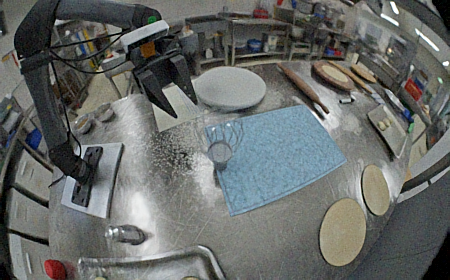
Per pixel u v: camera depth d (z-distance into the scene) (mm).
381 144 321
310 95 454
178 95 499
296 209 251
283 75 579
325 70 576
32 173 596
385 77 977
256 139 365
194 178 311
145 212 259
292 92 498
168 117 432
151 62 233
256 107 447
